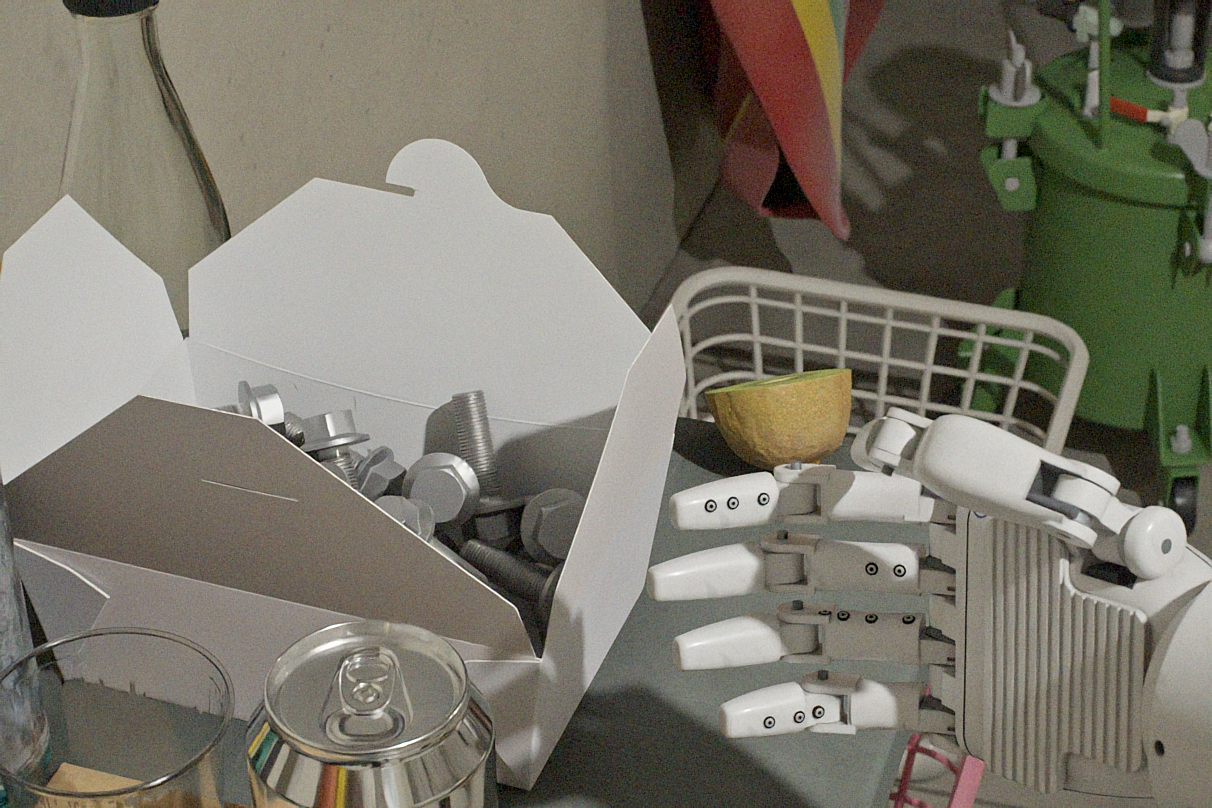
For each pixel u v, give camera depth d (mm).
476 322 886
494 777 676
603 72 2393
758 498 690
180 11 1521
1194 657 580
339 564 772
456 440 906
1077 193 2247
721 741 840
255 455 741
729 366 2581
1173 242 2225
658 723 848
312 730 654
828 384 938
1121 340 2291
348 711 661
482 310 883
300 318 909
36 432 844
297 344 913
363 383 910
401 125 1910
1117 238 2239
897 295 2276
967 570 672
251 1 1616
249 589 801
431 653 682
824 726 708
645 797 818
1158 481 2337
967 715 681
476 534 883
